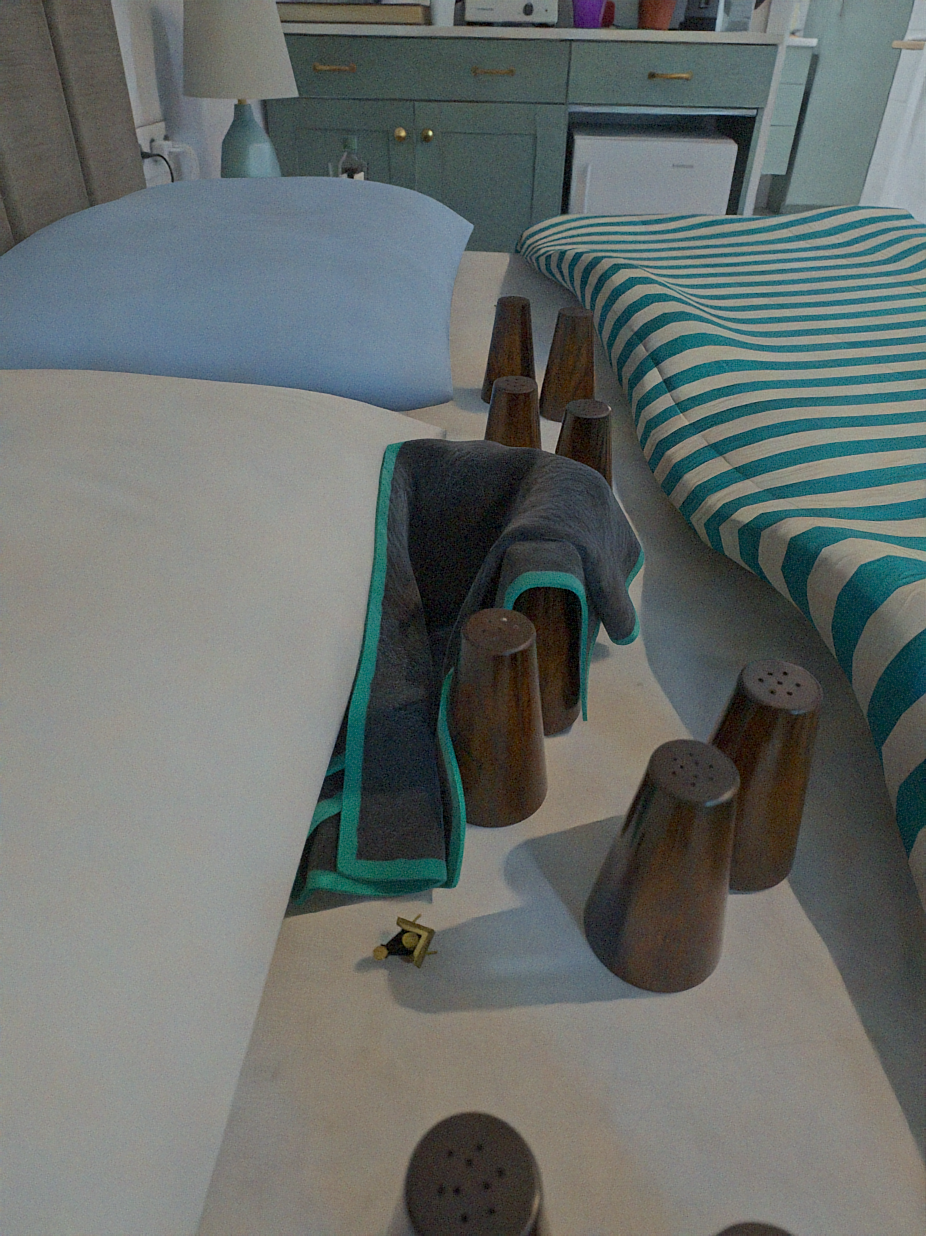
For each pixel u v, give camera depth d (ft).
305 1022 0.977
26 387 1.431
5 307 2.260
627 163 7.224
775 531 1.488
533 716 1.149
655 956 0.981
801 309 2.850
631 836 0.945
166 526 1.130
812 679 1.032
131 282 2.275
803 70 13.785
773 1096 0.918
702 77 6.831
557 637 1.286
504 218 7.588
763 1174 0.855
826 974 1.038
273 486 1.302
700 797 0.870
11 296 2.283
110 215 2.637
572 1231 0.811
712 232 3.854
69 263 2.353
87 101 3.729
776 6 7.860
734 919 1.101
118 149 4.020
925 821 1.059
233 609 1.041
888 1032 0.979
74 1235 0.557
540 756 1.204
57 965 0.651
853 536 1.407
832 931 1.088
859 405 2.123
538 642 1.284
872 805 1.268
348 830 1.140
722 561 1.844
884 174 14.156
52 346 2.214
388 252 2.548
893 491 1.730
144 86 4.902
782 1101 0.914
